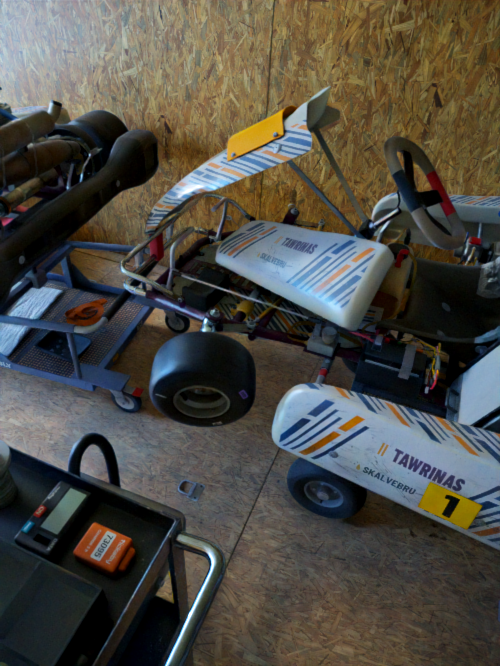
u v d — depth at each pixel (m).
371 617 1.392
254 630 1.352
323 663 1.297
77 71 2.232
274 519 1.614
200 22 1.904
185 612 0.854
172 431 1.871
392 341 1.306
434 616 1.400
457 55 1.654
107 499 0.708
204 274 1.602
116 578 0.637
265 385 2.082
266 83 1.950
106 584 0.630
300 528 1.594
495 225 1.834
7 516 0.694
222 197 1.838
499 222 1.757
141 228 2.647
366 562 1.516
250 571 1.479
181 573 0.750
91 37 2.109
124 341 2.028
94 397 1.982
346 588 1.452
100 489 0.697
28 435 1.821
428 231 1.150
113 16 2.018
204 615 0.570
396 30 1.678
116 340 2.081
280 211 2.269
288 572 1.482
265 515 1.623
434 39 1.652
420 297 1.460
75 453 0.977
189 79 2.059
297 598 1.424
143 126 2.274
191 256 1.761
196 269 1.692
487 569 1.514
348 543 1.562
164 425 1.891
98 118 2.105
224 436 1.865
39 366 2.100
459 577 1.491
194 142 2.225
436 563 1.523
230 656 1.299
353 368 2.113
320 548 1.545
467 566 1.519
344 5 1.691
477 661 1.313
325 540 1.566
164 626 0.882
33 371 1.890
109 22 2.039
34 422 1.869
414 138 1.866
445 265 1.549
